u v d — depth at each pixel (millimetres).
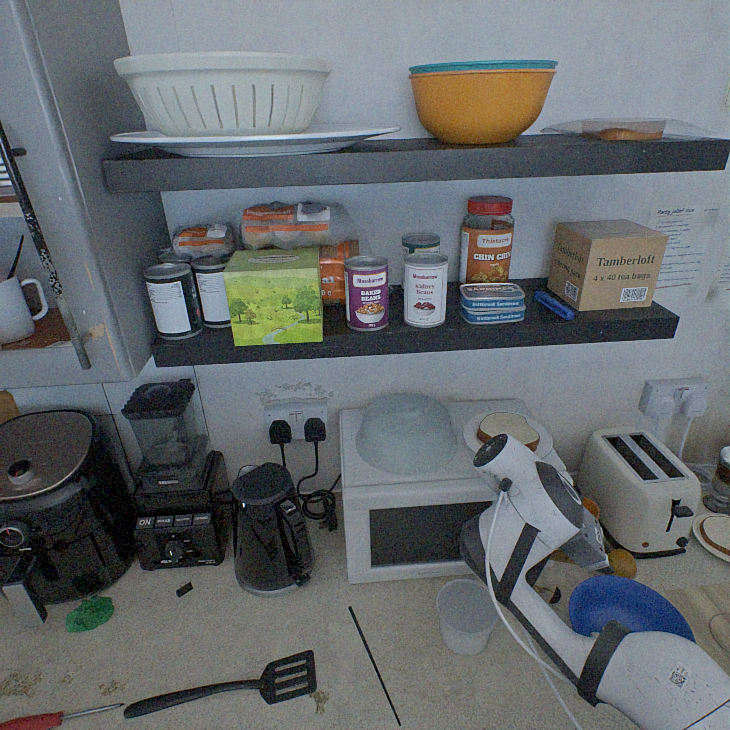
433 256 826
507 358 1135
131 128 790
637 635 557
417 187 939
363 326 818
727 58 874
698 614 946
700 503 1212
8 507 891
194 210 929
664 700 501
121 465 1060
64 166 592
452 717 807
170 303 780
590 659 559
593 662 556
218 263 821
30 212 577
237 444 1193
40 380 722
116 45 751
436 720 803
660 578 1028
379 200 945
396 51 832
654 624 906
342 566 1074
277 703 832
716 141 710
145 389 1011
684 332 1137
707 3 832
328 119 873
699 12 838
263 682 858
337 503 1242
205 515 1040
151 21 787
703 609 955
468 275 933
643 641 543
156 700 824
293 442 1202
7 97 553
